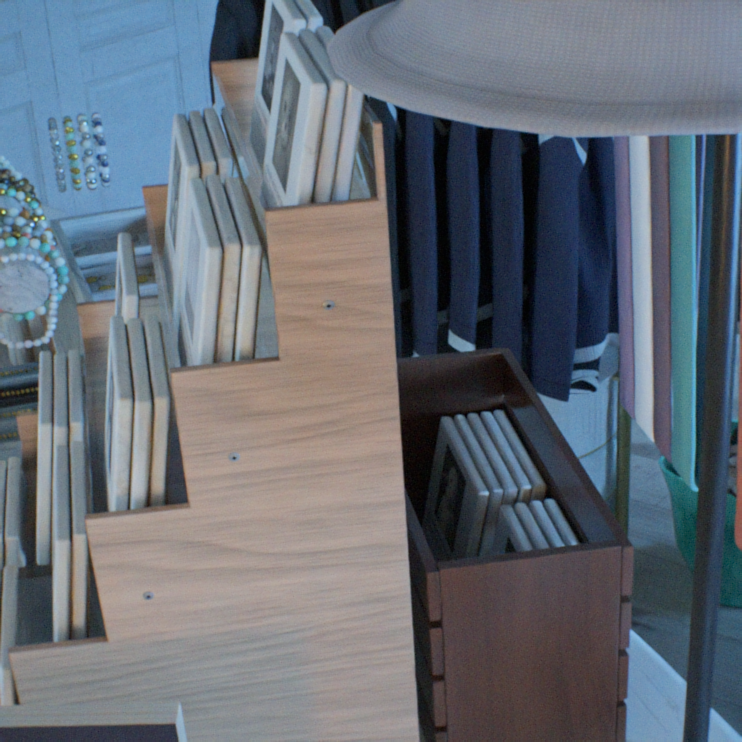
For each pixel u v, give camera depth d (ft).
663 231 2.207
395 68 1.743
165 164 14.203
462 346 8.610
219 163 2.657
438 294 9.074
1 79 12.489
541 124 1.569
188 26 13.945
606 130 1.537
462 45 1.702
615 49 1.591
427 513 3.387
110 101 13.475
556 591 2.611
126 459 2.429
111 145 13.625
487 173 8.450
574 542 2.838
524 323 9.312
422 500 3.432
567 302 8.248
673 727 2.867
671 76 1.572
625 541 2.607
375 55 1.799
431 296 8.554
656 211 2.219
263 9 8.628
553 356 8.450
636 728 2.870
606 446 9.596
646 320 2.356
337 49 1.874
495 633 2.633
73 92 13.118
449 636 2.620
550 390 8.557
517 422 3.259
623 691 2.743
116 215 4.473
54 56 12.849
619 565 2.607
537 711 2.732
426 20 1.772
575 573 2.600
